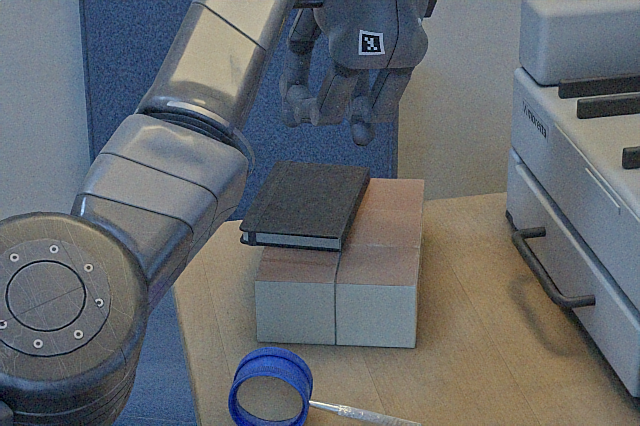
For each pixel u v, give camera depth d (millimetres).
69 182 2023
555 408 1064
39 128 1977
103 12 1824
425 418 1056
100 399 711
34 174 2007
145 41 1824
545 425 1045
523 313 1189
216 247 1305
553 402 1071
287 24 1784
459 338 1155
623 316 1049
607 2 1199
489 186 2158
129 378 733
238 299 1219
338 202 1216
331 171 1273
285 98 1156
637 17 1203
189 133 774
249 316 1194
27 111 1962
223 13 826
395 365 1121
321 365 1124
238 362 1130
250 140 1847
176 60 804
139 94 1858
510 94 2093
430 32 2023
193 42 812
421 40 1035
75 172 2018
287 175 1267
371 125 1138
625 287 1045
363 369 1117
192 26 818
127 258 718
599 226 1086
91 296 701
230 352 1144
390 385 1096
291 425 1034
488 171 2146
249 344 1154
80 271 707
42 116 1970
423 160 2116
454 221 1342
